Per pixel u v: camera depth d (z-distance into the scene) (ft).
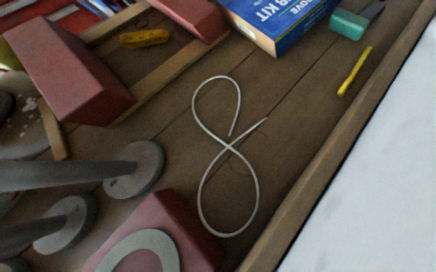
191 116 0.931
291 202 0.522
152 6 1.316
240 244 0.680
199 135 0.883
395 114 0.434
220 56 1.120
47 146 0.867
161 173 0.802
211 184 0.779
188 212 0.707
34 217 0.730
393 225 0.201
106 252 0.588
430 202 0.178
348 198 0.353
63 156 0.822
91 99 0.742
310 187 0.516
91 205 0.724
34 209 0.743
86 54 0.968
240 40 1.183
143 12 1.291
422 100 0.352
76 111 0.722
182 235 0.606
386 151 0.342
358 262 0.211
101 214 0.732
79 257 0.668
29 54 0.856
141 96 0.948
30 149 0.861
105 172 0.639
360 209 0.286
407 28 0.962
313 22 1.186
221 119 0.921
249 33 1.093
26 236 0.575
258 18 0.998
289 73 1.052
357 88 0.997
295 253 0.407
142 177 0.755
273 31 0.948
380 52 1.118
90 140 0.878
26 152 0.855
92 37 1.161
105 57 1.129
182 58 1.068
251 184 0.777
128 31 1.238
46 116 0.918
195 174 0.799
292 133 0.881
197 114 0.936
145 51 1.148
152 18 1.298
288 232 0.467
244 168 0.808
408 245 0.168
